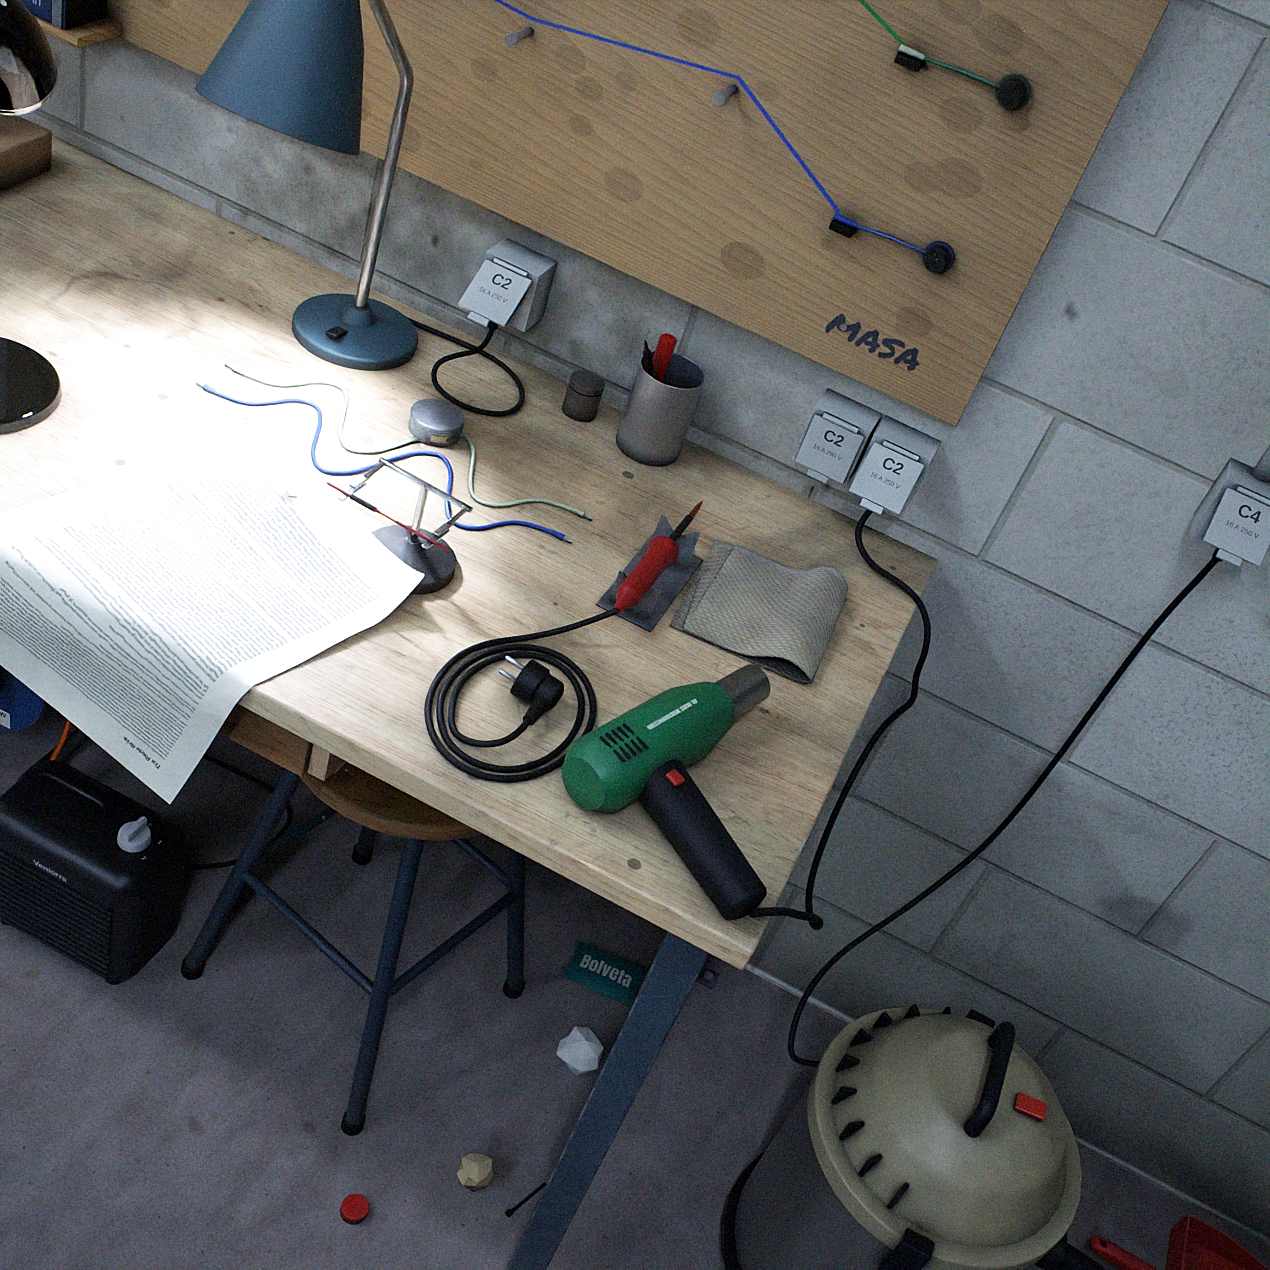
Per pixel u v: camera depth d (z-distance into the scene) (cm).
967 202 139.7
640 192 151.9
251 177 172.2
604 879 117.1
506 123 153.5
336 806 151.9
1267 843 168.2
